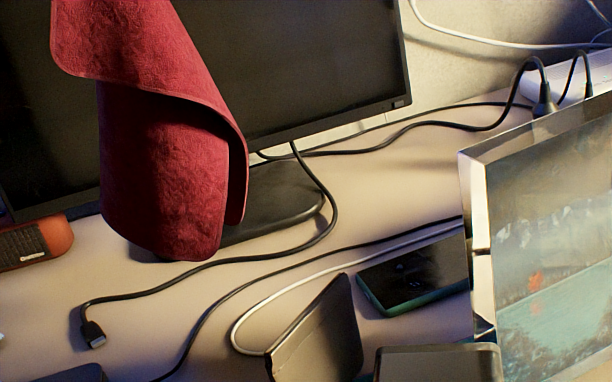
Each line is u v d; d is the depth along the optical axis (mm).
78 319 688
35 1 648
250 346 591
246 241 752
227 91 733
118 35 464
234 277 693
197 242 543
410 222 712
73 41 466
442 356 414
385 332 568
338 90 764
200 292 683
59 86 688
